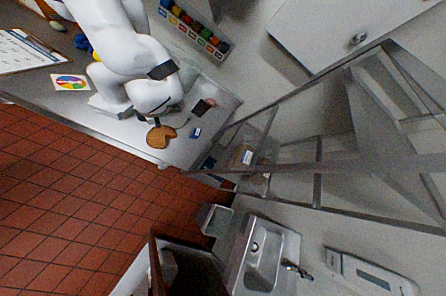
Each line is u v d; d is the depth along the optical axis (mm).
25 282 802
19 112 1056
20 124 1035
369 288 484
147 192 1259
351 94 390
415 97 570
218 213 1398
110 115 558
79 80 572
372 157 237
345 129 844
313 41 447
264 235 877
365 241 624
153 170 1353
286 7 401
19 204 895
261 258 798
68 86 545
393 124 597
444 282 441
